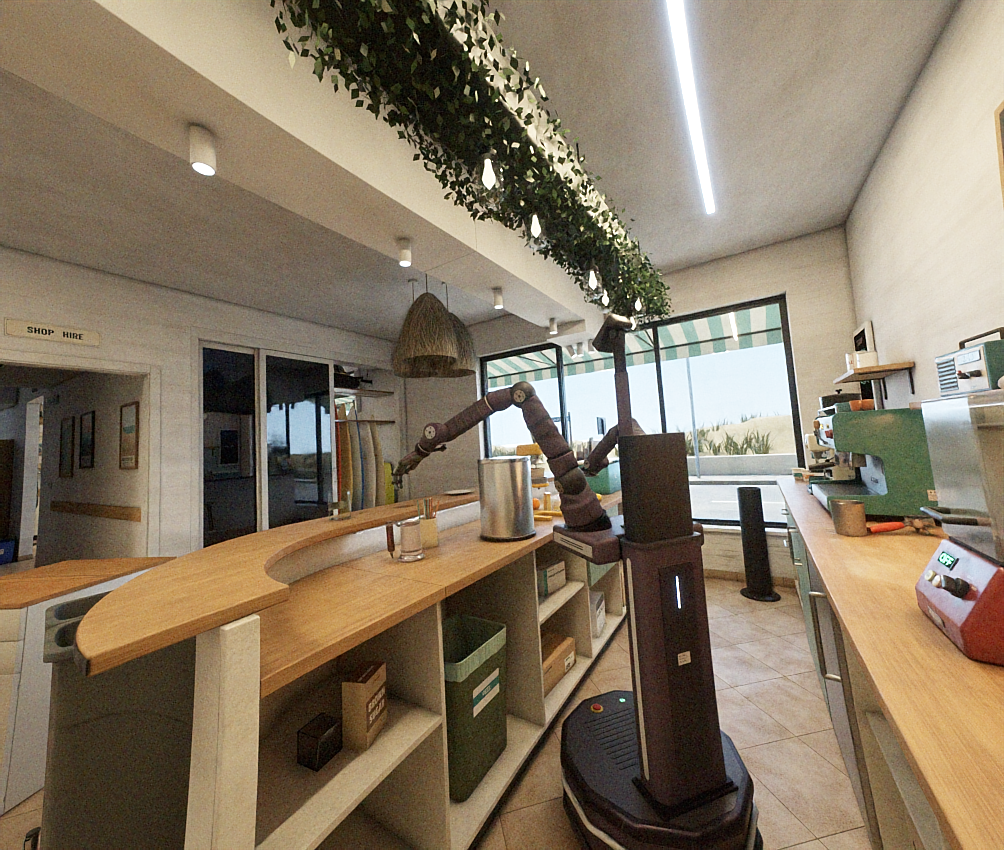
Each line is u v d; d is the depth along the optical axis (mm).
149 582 929
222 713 708
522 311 3349
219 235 2742
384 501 5518
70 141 1946
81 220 2535
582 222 1716
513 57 1127
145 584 916
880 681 657
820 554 1281
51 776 1040
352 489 5081
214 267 3187
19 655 1723
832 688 1454
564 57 1623
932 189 1812
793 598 3045
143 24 1051
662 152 2197
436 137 1173
